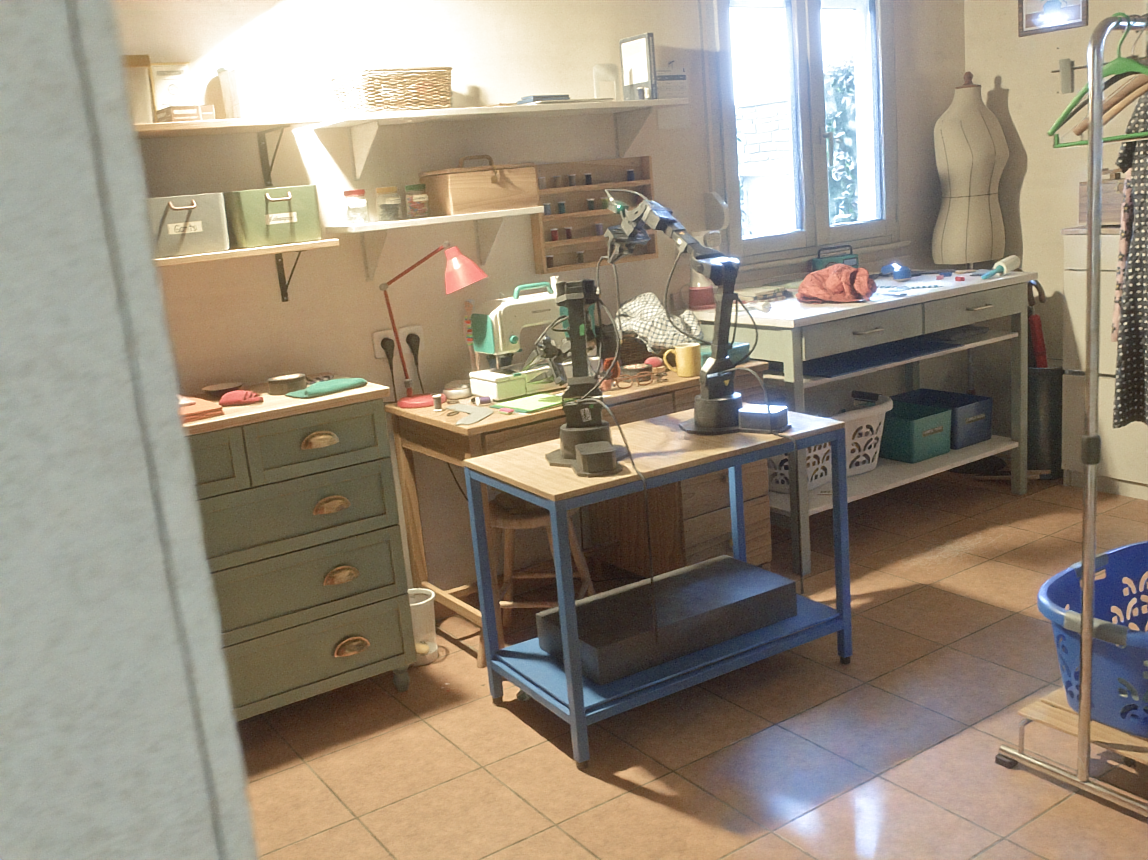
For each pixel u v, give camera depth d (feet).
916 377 15.488
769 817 7.778
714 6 12.865
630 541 12.100
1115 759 8.087
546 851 7.617
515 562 12.421
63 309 1.661
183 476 1.800
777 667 10.092
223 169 10.045
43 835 1.749
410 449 11.186
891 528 13.547
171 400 1.773
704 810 7.937
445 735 9.381
